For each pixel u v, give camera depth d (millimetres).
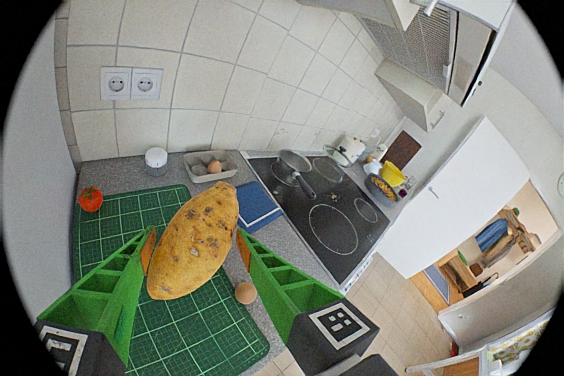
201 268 102
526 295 739
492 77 950
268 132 704
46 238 112
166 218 345
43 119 112
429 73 512
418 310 1601
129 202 315
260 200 528
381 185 1049
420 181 1795
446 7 157
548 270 566
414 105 806
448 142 1493
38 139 106
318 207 642
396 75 708
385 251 2024
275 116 660
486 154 1094
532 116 707
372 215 793
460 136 1382
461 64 285
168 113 398
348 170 1055
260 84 512
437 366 737
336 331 50
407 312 1521
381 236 702
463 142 1235
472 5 115
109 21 150
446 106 1159
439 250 1599
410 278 1991
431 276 2255
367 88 862
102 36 161
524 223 1534
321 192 725
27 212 78
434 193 1476
